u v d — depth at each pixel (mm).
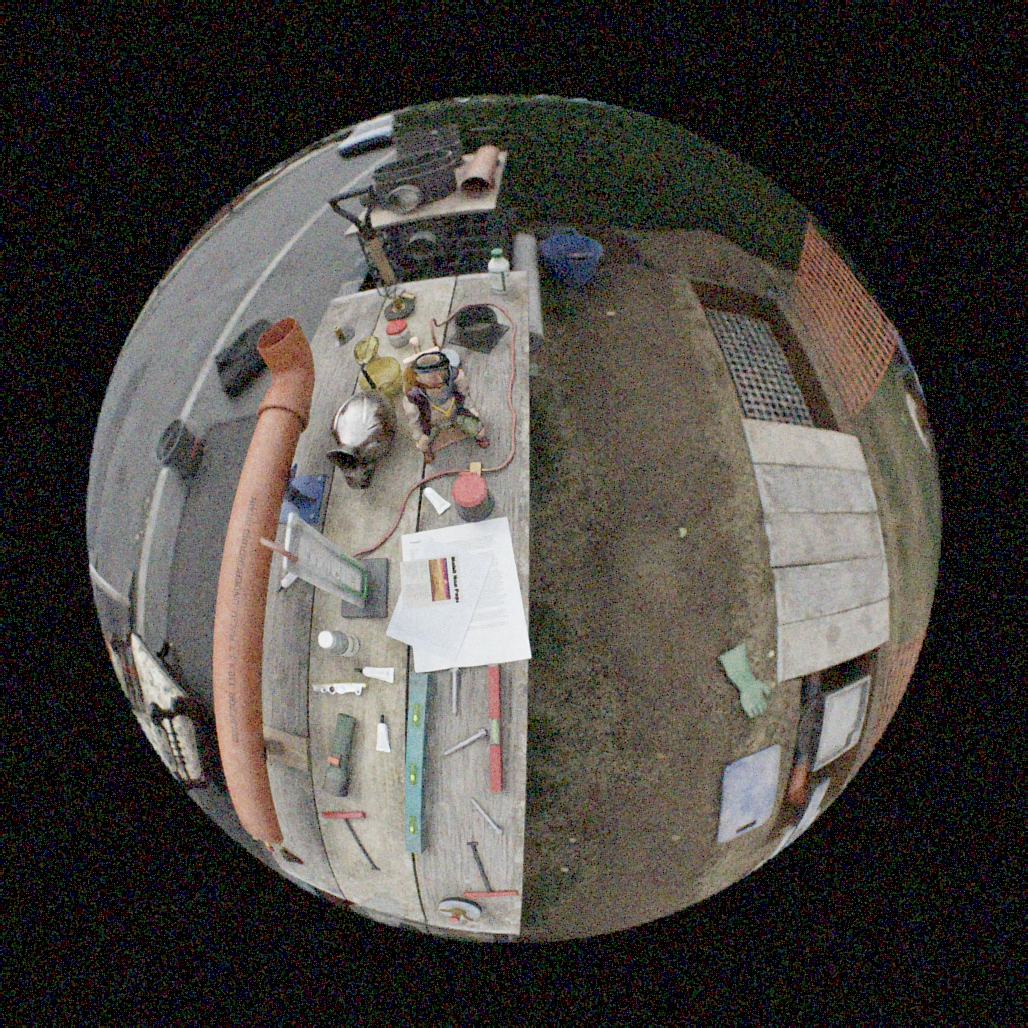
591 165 1795
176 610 1489
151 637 1432
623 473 1587
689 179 1673
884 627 1197
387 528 847
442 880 548
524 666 729
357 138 4467
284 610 794
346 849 575
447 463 893
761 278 1984
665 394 1709
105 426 2464
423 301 1116
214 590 1519
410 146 1120
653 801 1117
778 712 1177
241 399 1943
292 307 2238
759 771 1063
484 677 726
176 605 1500
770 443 1594
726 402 1689
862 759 885
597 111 1155
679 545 1465
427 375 743
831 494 1480
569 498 1559
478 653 739
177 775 674
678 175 1701
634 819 1095
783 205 1519
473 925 466
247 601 618
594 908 896
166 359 2417
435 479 881
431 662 737
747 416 1903
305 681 734
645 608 1392
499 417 928
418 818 587
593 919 849
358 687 720
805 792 1068
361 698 720
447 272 1404
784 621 1310
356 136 4538
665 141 1341
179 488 1765
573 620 1393
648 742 1211
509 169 1921
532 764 1207
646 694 1279
